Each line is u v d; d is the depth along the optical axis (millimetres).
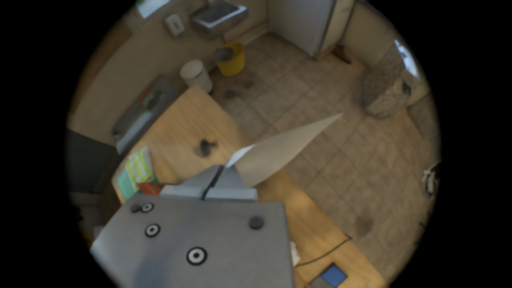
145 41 864
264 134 1495
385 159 1329
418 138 1313
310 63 1630
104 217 1462
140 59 962
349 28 1311
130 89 1097
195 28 1105
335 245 437
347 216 1266
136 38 772
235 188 90
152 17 729
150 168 531
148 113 1176
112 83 885
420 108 1109
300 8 1138
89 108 802
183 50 1238
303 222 466
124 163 567
